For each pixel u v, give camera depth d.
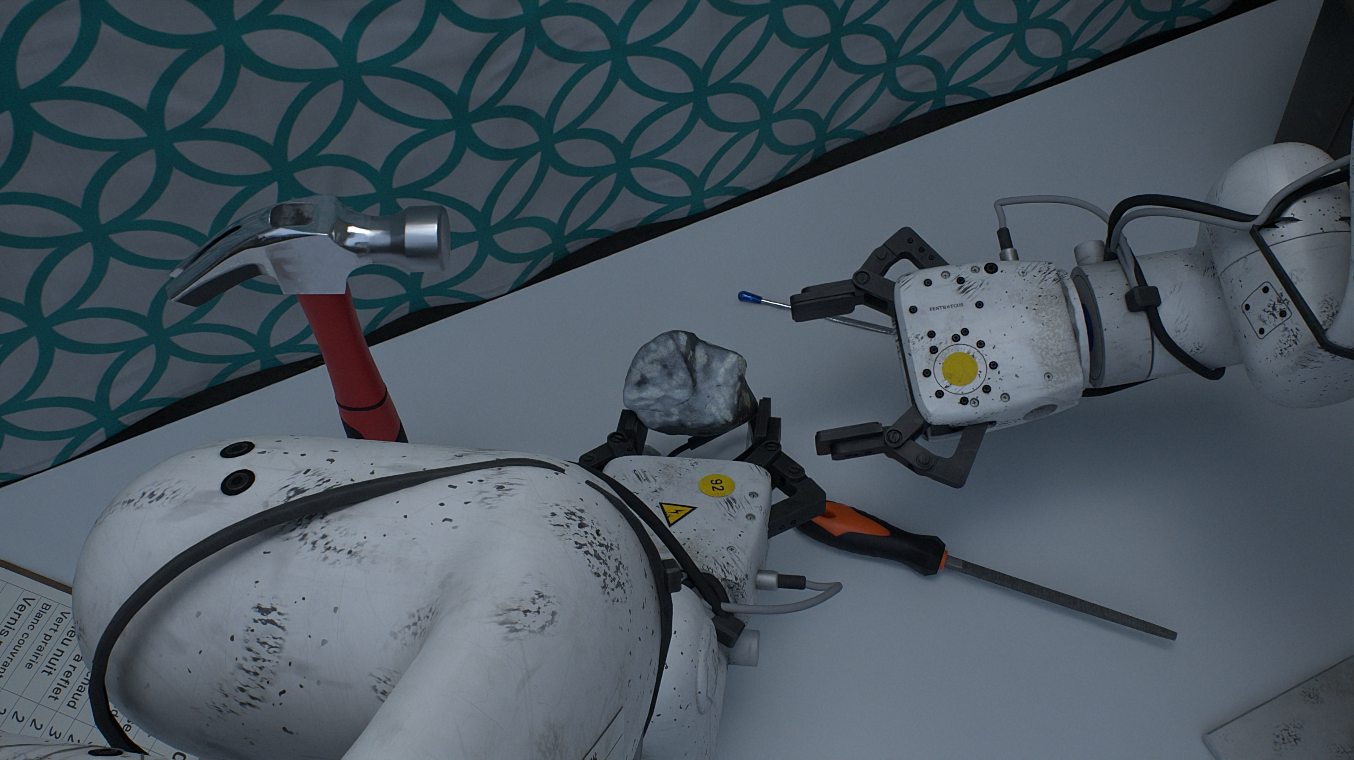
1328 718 0.815
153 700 0.307
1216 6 1.136
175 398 0.938
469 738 0.236
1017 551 0.883
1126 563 0.879
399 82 0.788
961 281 0.796
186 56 0.707
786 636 0.851
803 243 1.017
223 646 0.296
